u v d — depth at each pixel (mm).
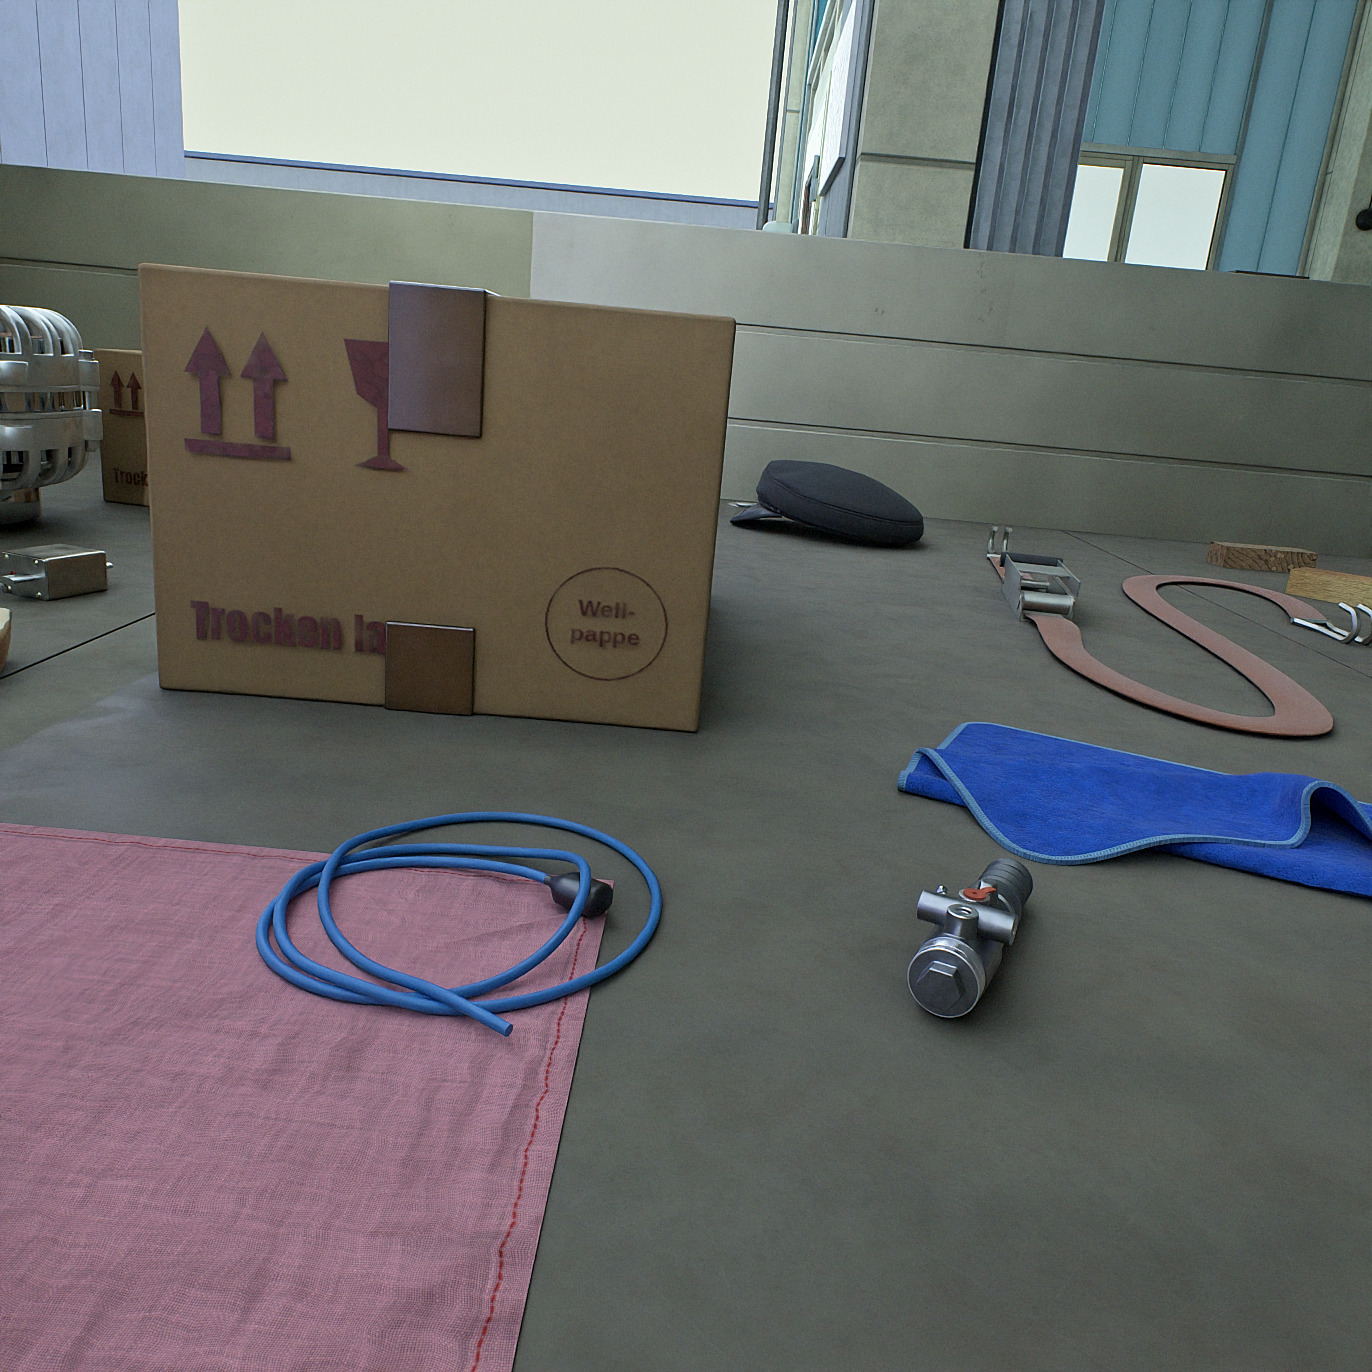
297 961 338
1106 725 687
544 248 1636
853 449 1701
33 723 530
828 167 2919
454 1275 235
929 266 1624
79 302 1681
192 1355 212
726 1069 315
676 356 546
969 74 2335
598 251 1634
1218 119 8119
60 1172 254
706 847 460
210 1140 268
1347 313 1622
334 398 551
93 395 1719
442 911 386
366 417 553
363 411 553
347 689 595
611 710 598
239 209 1636
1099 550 1516
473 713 601
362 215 1632
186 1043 303
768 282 1638
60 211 1645
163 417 553
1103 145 8158
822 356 1665
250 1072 294
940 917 361
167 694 588
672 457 559
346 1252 239
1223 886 467
